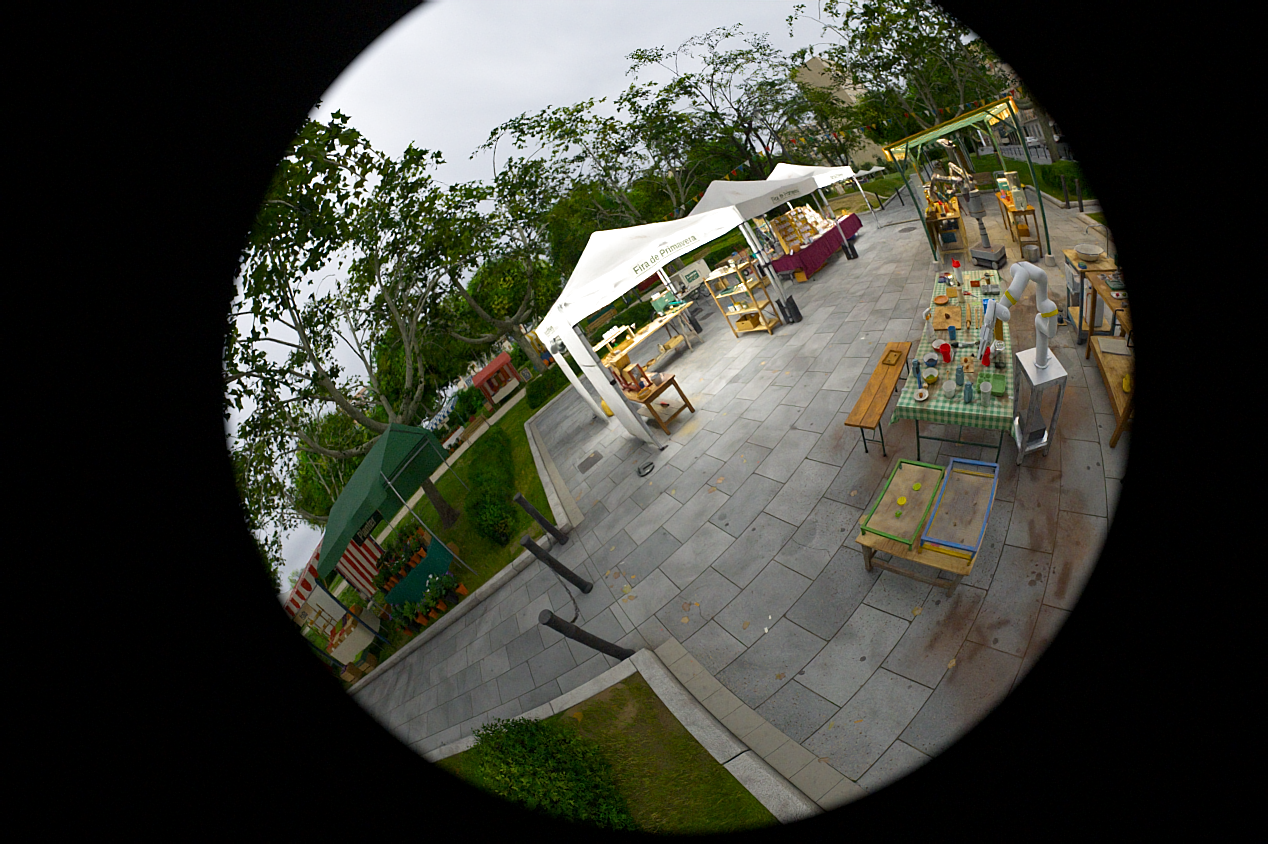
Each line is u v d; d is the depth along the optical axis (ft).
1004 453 3.700
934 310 6.015
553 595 8.213
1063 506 1.537
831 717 1.975
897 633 2.798
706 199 19.432
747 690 3.346
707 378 16.916
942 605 2.585
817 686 2.762
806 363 12.617
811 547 5.871
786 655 3.771
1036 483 2.455
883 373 6.980
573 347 13.182
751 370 14.910
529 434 26.665
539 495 14.559
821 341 13.369
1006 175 5.083
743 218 14.685
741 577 6.184
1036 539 1.756
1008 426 2.639
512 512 13.367
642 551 8.592
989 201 13.700
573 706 3.570
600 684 4.160
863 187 43.630
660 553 8.187
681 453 12.258
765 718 2.546
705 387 16.122
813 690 2.719
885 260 16.785
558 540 10.658
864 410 6.453
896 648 2.533
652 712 3.176
